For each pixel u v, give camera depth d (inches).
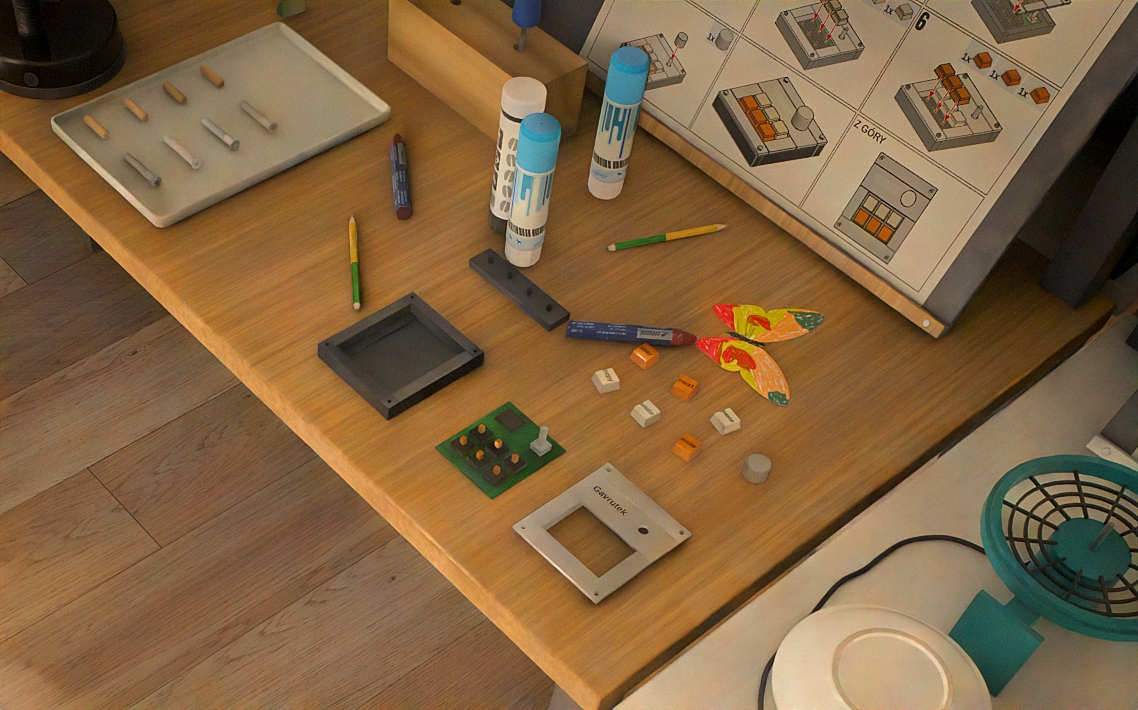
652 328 41.80
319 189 45.04
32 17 44.93
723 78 45.43
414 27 46.91
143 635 69.74
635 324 42.61
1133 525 39.51
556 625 36.25
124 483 75.02
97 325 81.28
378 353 41.03
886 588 37.66
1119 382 42.67
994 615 34.26
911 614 34.76
